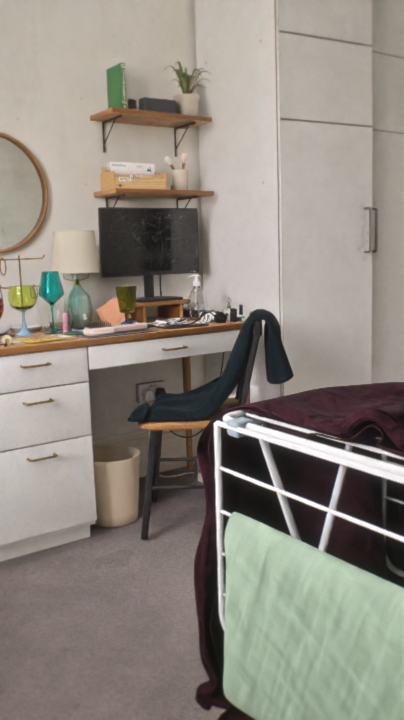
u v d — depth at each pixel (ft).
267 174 9.388
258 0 9.122
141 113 9.302
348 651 2.840
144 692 5.388
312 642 3.025
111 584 7.203
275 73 9.026
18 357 7.503
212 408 7.915
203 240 10.778
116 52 9.710
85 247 8.933
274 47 8.982
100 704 5.253
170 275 10.650
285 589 3.134
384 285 10.618
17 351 7.448
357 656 2.799
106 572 7.481
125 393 10.420
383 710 2.704
